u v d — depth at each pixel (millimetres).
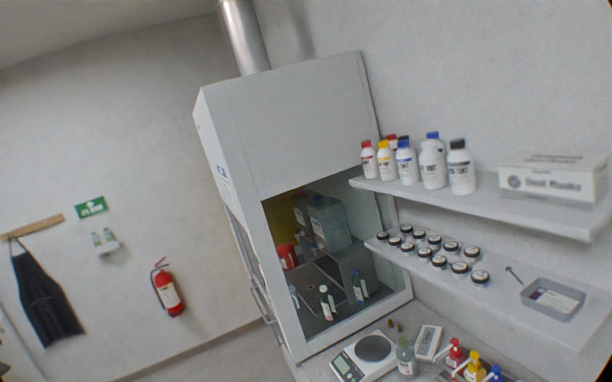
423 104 1008
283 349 2080
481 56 757
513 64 685
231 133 1053
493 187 726
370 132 1253
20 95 2069
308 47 1601
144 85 2399
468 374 848
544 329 585
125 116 2374
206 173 2653
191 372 2560
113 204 2410
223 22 2561
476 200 686
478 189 742
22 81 2062
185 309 2711
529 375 869
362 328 1351
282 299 1192
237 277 2856
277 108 1101
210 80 2580
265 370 2392
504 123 763
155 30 2377
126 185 2432
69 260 2323
